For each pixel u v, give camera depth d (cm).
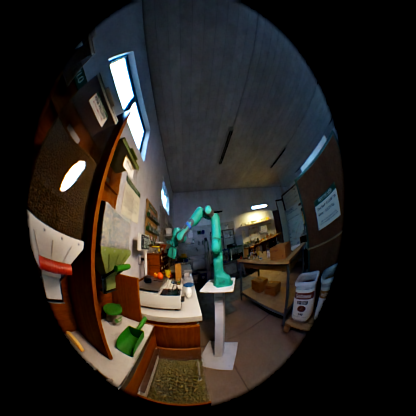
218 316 69.1
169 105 171.1
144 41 57.3
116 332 19.7
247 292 149.8
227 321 109.5
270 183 460.2
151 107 144.8
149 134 144.7
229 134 226.3
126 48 34.2
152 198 161.3
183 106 176.0
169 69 112.1
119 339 15.2
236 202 462.4
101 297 29.0
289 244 76.1
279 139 211.7
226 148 266.5
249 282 226.9
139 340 19.2
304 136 147.4
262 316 78.4
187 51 87.2
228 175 392.9
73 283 12.4
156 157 193.0
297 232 153.9
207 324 116.2
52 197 6.2
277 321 46.5
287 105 110.8
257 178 415.8
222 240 403.5
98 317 11.6
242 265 319.1
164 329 34.3
